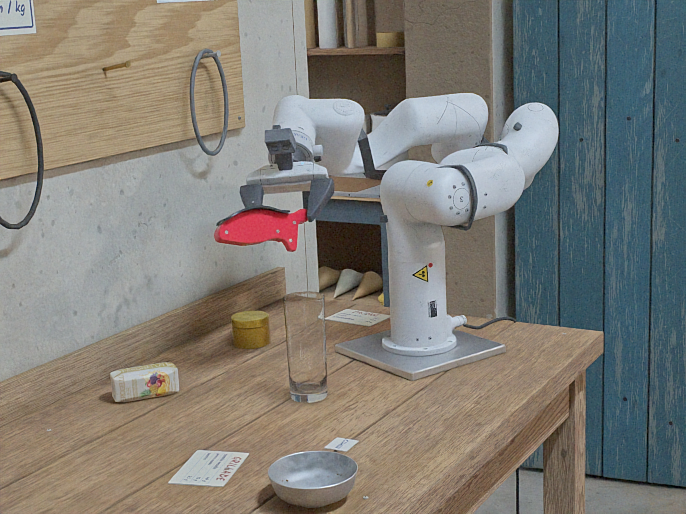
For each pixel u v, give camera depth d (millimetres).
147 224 1937
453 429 1564
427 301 1835
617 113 3079
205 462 1487
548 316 3289
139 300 1935
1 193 1647
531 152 1919
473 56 3201
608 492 3274
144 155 1916
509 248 3406
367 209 3503
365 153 1943
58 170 1744
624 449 3294
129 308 1914
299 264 2375
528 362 1826
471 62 3208
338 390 1738
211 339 2029
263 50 2199
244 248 2195
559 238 3226
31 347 1723
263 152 2226
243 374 1832
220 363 1893
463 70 3226
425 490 1378
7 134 1627
